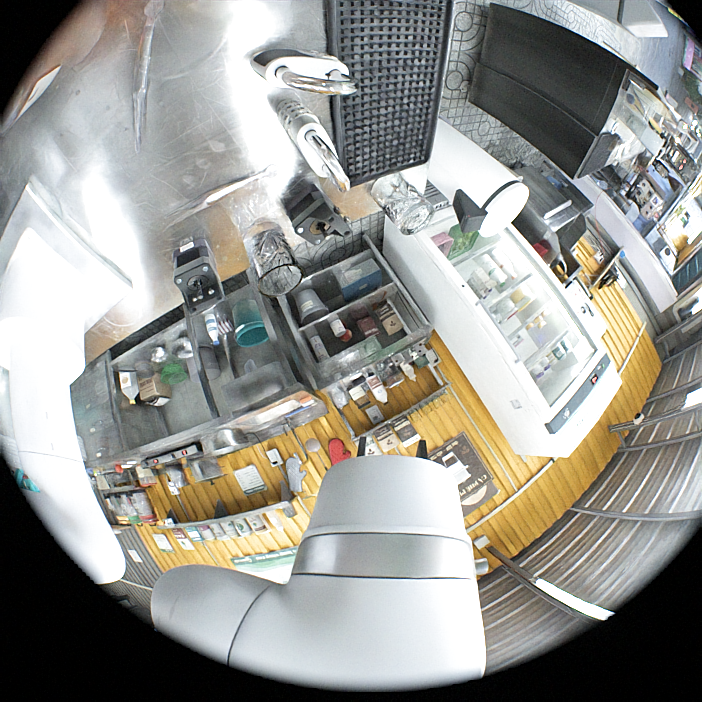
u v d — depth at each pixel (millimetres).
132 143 121
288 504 1216
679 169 1129
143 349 1314
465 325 1463
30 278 73
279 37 125
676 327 1570
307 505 1424
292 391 1216
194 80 118
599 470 1372
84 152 91
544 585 420
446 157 1229
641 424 1149
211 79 125
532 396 1090
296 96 176
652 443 996
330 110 203
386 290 1781
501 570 1006
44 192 74
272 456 1546
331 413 1788
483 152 1188
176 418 1627
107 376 1138
